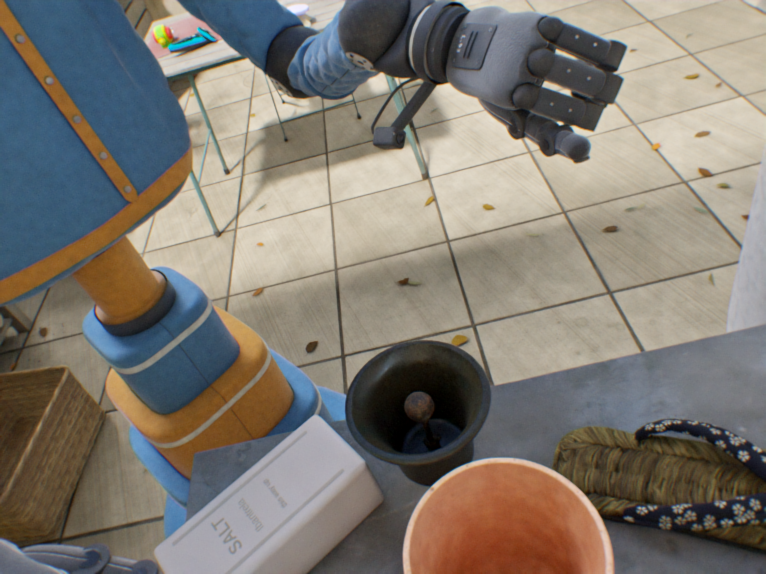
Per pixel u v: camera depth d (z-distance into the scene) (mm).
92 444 1838
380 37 503
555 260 1933
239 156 2947
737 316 1236
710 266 1763
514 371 1668
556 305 1802
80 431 1789
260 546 514
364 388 547
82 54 716
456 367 543
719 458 531
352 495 552
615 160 2219
